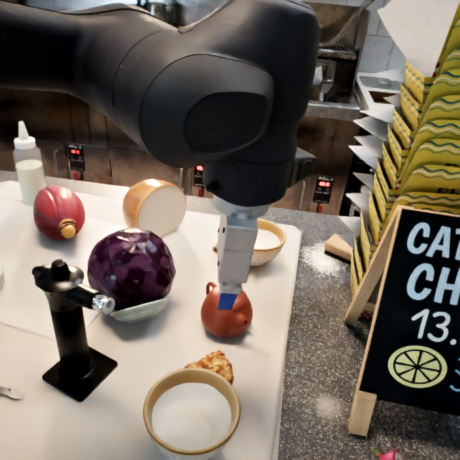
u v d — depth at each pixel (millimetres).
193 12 2500
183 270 860
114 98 319
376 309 551
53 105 2149
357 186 2245
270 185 398
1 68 314
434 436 595
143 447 545
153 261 681
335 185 2145
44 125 2215
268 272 874
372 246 691
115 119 337
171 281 722
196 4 2475
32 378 620
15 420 563
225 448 551
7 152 2334
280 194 417
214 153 319
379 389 567
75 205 881
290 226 1040
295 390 643
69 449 535
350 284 866
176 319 742
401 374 557
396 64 2497
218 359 645
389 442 582
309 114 1969
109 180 2328
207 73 288
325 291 847
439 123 553
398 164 630
